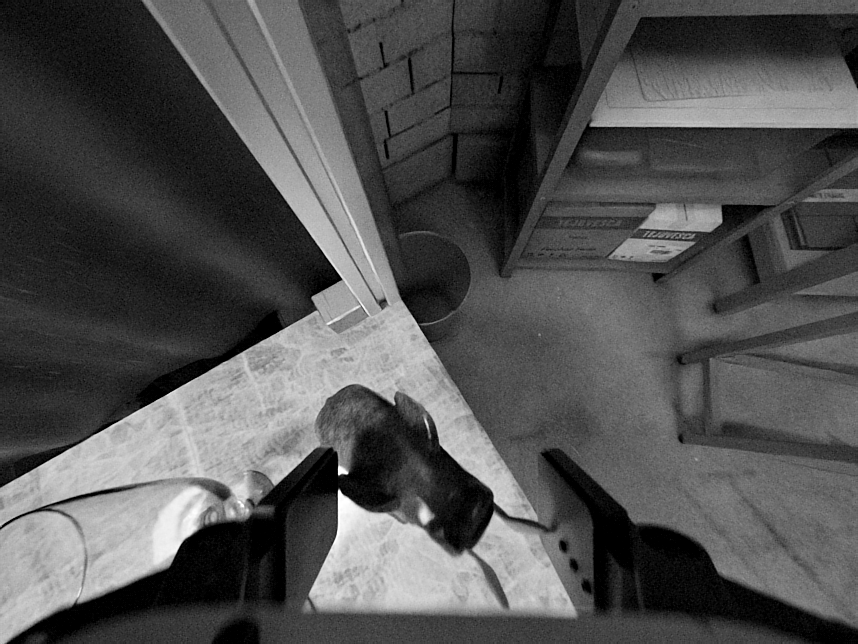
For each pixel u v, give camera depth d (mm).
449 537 78
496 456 293
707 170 734
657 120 594
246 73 103
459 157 1215
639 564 55
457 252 901
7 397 233
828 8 402
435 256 997
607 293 1178
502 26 839
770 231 982
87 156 138
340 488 109
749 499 970
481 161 1228
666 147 742
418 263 1046
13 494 302
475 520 78
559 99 837
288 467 298
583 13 684
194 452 306
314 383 320
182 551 59
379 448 118
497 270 1224
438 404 309
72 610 50
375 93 881
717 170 733
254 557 65
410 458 112
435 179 1324
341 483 111
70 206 161
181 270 231
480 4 797
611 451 1025
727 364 1087
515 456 1033
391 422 125
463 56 916
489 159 1216
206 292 261
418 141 1116
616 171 765
